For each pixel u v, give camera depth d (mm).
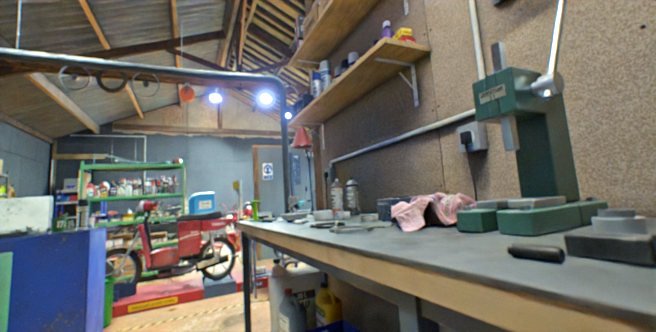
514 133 630
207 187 10370
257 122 11469
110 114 8850
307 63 2190
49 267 1956
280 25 6698
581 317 233
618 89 690
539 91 595
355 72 1363
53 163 8597
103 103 7950
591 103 735
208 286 3587
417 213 734
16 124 6905
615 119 695
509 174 925
